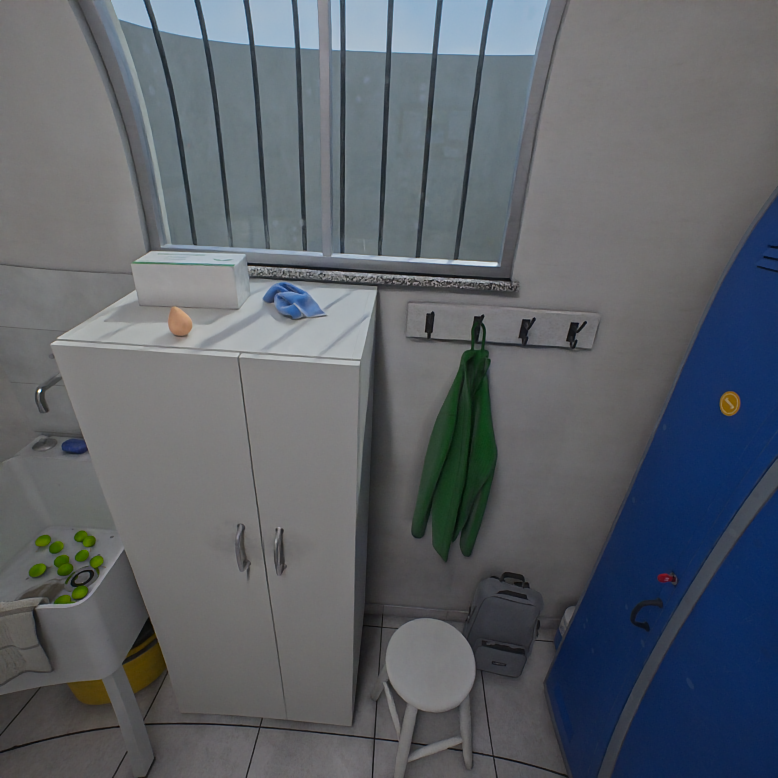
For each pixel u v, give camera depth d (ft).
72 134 3.607
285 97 11.051
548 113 3.285
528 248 3.784
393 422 4.778
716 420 2.896
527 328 3.937
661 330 4.052
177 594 4.026
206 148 11.762
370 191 12.025
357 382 2.773
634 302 3.943
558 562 5.671
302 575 3.748
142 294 3.320
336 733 5.166
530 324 3.860
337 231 12.610
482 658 5.557
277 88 10.967
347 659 4.352
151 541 3.680
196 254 3.456
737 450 2.722
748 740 2.840
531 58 10.332
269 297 3.470
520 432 4.722
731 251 3.681
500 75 10.515
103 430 3.119
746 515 2.654
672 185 3.466
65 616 3.488
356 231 12.572
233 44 10.617
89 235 3.995
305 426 2.972
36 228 4.005
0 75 3.507
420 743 5.124
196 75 10.971
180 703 5.031
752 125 3.300
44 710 5.478
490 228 12.274
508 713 5.416
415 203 12.094
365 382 3.310
